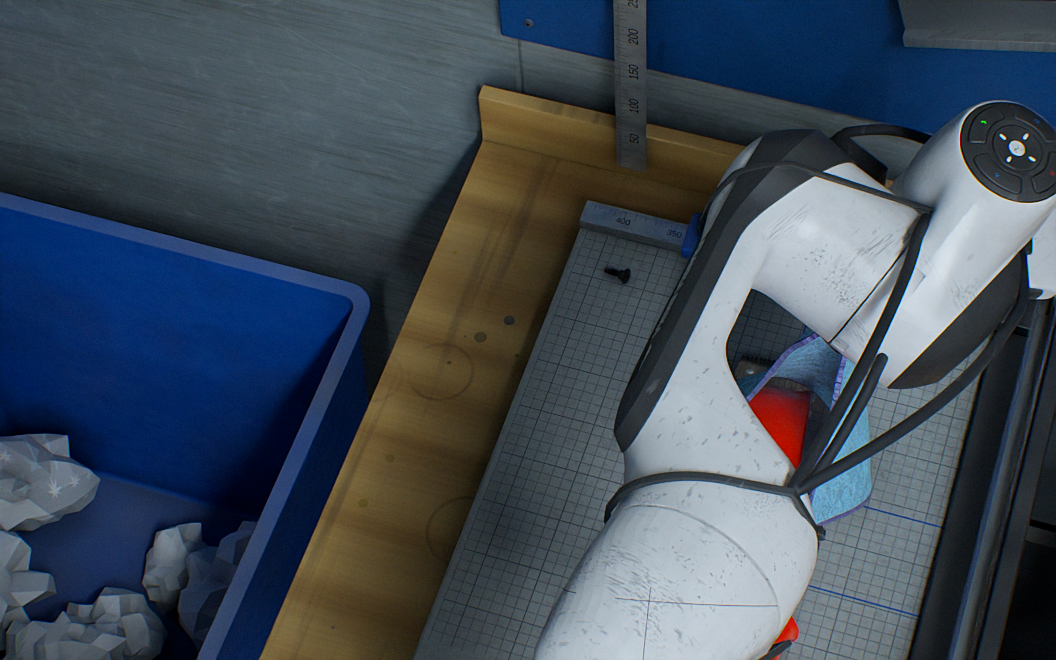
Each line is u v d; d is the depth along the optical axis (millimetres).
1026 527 1796
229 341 2529
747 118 2066
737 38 1949
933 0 1778
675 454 1160
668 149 2079
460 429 1988
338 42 2182
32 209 2450
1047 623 2416
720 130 2095
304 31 2185
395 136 2287
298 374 2538
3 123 2532
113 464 2900
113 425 2806
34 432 2901
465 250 2097
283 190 2450
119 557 2858
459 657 1805
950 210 1270
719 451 1156
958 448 1890
